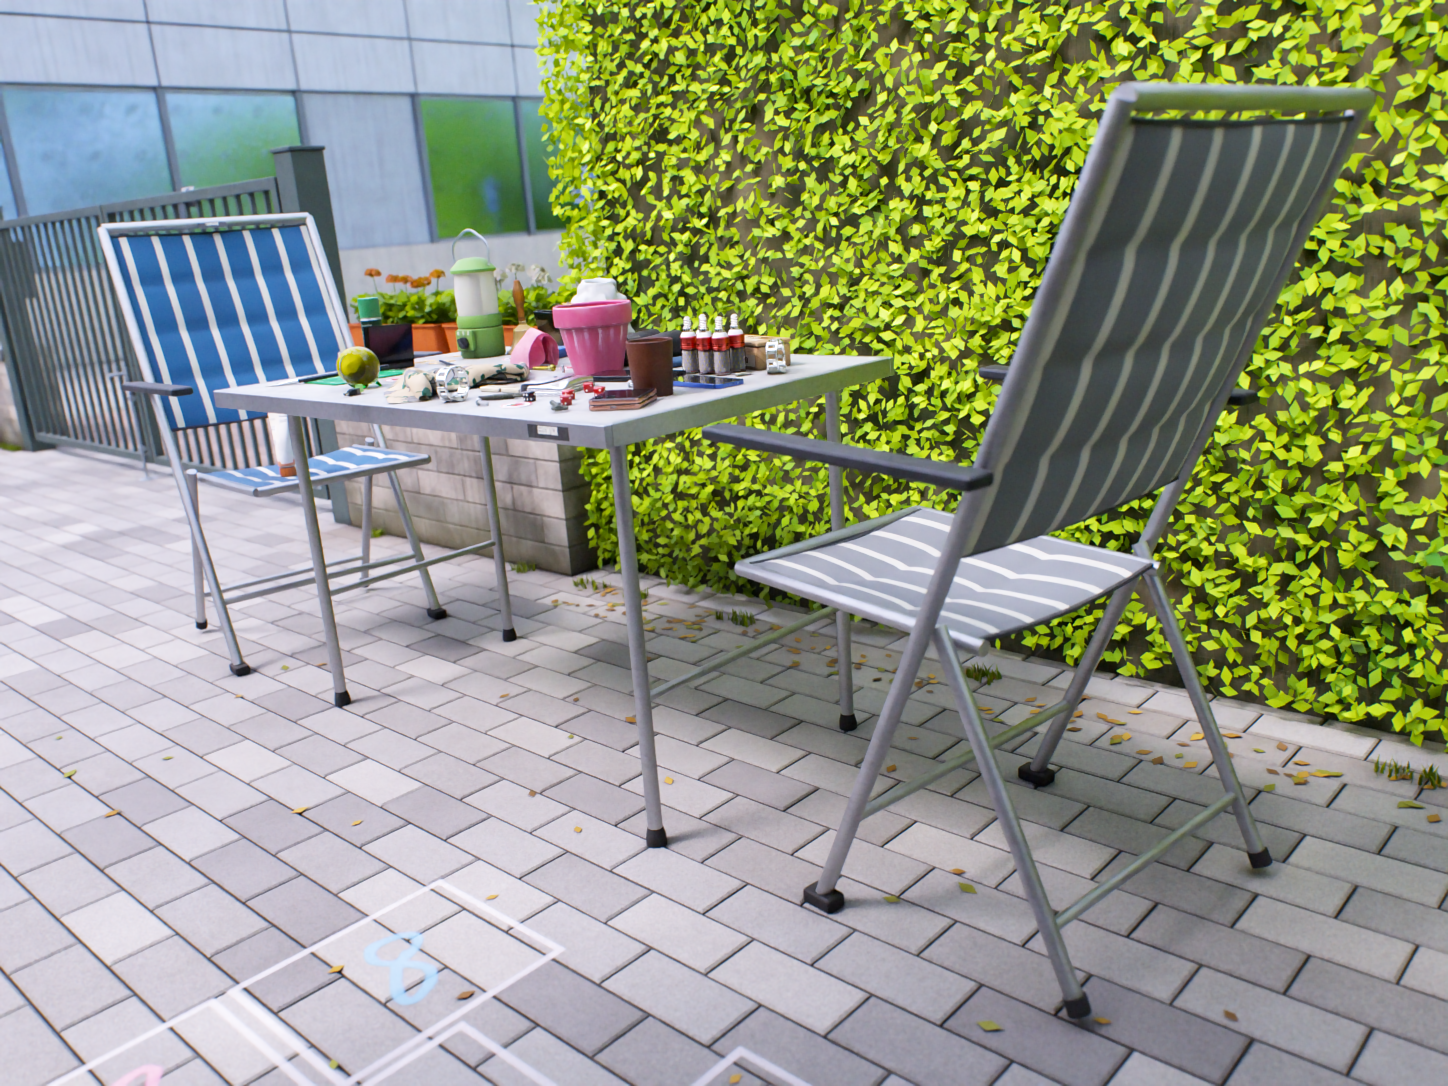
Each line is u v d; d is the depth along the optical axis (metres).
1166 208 1.195
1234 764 2.010
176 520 4.484
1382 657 2.003
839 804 1.975
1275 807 1.864
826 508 2.800
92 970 1.666
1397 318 1.916
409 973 1.606
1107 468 1.439
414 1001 1.543
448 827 1.995
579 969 1.588
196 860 1.947
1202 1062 1.336
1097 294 1.209
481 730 2.381
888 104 2.454
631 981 1.554
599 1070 1.395
